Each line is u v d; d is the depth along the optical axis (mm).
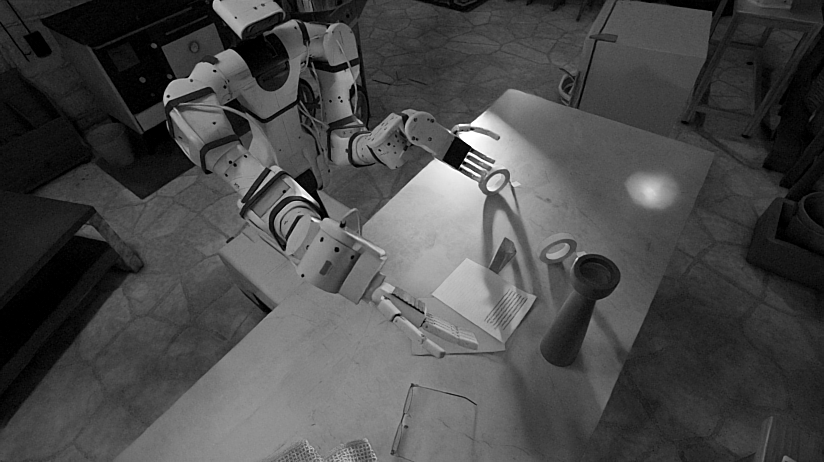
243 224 2318
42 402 1708
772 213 1925
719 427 1499
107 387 1737
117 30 2290
